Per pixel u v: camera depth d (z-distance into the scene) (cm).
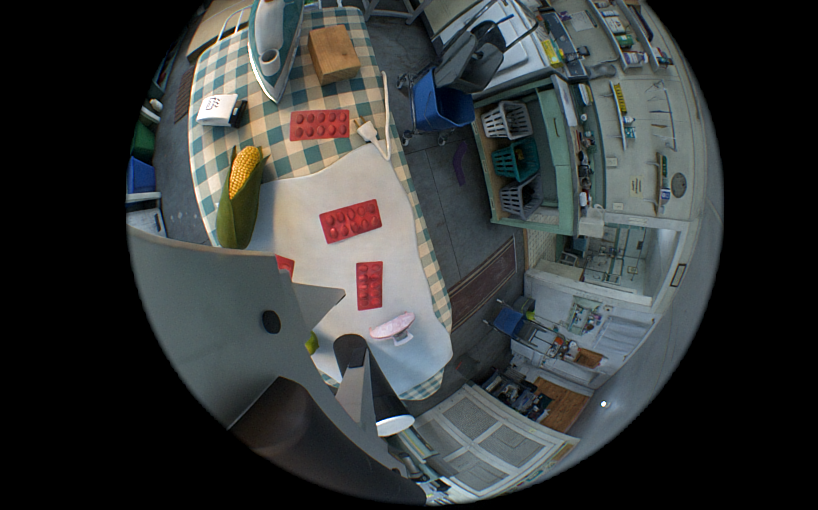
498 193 170.4
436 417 153.5
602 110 95.5
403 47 118.1
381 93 29.0
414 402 153.4
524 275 242.5
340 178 26.8
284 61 16.2
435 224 146.9
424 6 92.6
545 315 226.8
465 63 72.1
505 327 178.2
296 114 21.8
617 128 89.9
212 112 11.0
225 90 13.4
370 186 29.5
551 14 71.4
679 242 44.6
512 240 211.9
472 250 172.9
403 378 35.6
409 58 122.3
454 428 127.5
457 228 159.9
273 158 20.8
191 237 48.0
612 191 113.3
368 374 9.7
